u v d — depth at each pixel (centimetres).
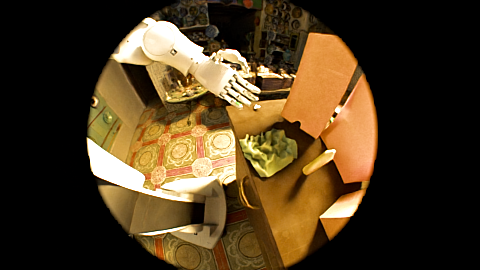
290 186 15.7
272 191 15.5
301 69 18.2
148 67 115.1
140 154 124.7
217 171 111.5
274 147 19.4
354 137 12.2
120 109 125.5
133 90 175.0
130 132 146.6
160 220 18.3
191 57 14.6
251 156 18.9
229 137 145.1
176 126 165.1
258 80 91.1
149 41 9.5
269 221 12.1
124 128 130.6
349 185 13.0
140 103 206.2
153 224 15.7
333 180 14.8
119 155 103.3
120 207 9.4
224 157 123.7
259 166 17.9
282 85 93.5
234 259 49.6
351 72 9.8
